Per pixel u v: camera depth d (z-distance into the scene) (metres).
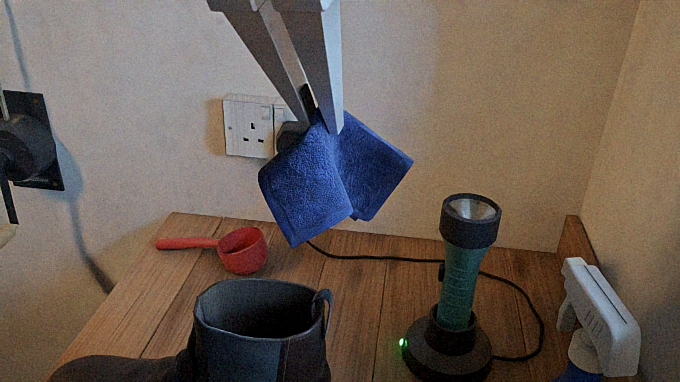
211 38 0.796
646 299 0.597
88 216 0.980
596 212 0.776
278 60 0.318
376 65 0.782
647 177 0.625
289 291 0.495
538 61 0.749
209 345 0.452
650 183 0.616
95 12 0.801
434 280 0.810
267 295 0.504
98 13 0.801
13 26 0.829
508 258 0.865
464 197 0.607
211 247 0.810
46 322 1.123
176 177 0.916
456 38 0.750
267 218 0.930
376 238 0.896
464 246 0.574
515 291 0.796
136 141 0.894
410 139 0.828
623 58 0.733
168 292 0.767
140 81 0.843
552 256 0.872
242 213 0.932
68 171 0.940
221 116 0.852
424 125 0.815
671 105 0.586
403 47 0.765
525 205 0.854
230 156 0.883
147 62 0.827
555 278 0.825
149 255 0.836
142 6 0.788
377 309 0.753
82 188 0.952
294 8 0.278
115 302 0.746
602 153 0.776
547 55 0.744
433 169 0.846
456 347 0.641
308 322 0.502
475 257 0.587
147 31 0.804
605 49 0.731
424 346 0.659
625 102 0.712
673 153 0.570
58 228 1.002
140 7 0.789
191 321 0.721
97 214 0.975
